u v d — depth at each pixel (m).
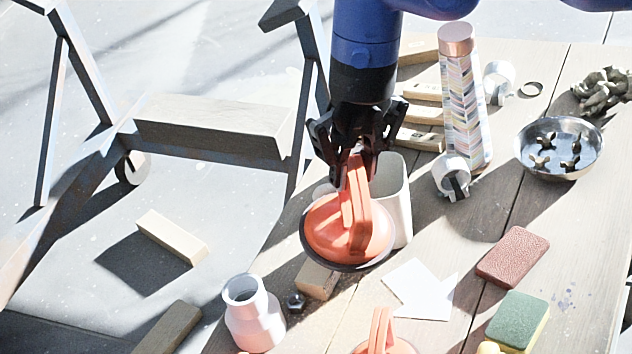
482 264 1.363
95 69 2.671
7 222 2.972
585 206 1.430
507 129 1.601
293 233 1.521
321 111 2.358
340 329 1.349
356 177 1.009
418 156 1.604
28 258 2.501
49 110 2.549
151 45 3.602
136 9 3.840
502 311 1.275
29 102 3.477
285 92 3.186
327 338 1.342
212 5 3.735
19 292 2.718
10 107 3.478
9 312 2.670
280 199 2.785
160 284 2.623
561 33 3.112
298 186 1.604
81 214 2.925
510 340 1.237
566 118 1.533
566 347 1.247
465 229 1.447
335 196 1.087
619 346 2.161
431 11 0.861
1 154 3.262
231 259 2.639
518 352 1.233
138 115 2.650
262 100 3.179
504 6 3.301
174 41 3.589
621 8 0.854
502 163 1.541
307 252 1.049
